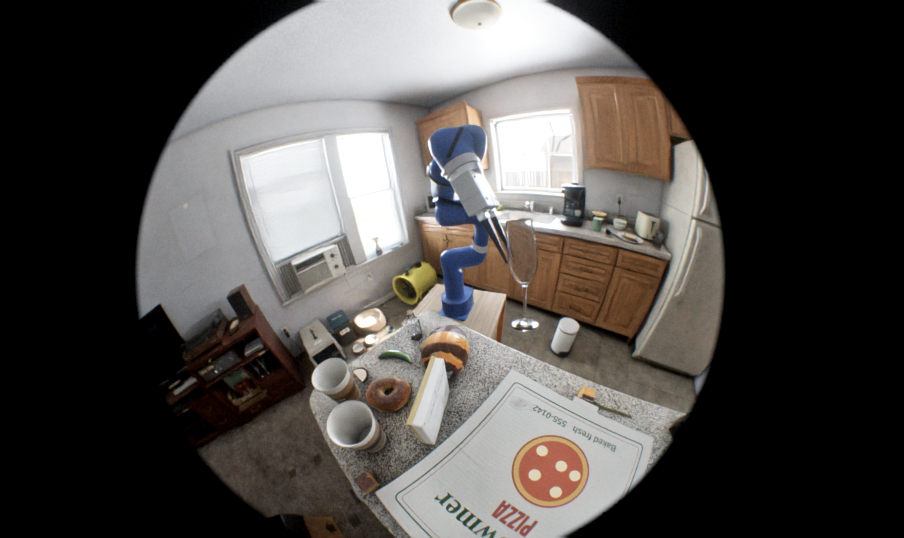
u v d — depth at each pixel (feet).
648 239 2.705
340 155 5.084
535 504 0.384
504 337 5.157
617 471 0.324
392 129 5.875
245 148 2.900
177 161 1.460
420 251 8.605
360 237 6.471
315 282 5.259
